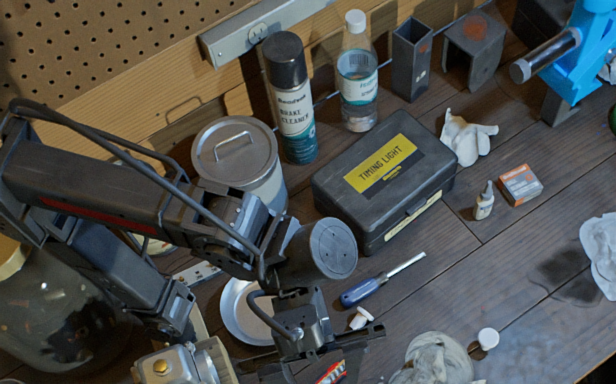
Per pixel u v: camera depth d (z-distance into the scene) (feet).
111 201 1.958
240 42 3.025
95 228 2.434
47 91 2.704
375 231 3.300
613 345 3.326
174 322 2.907
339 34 3.525
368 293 3.381
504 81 3.912
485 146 3.718
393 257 3.513
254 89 3.452
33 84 2.641
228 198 1.973
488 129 3.748
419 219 3.592
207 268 3.453
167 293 2.863
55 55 2.601
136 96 3.010
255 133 3.244
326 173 3.369
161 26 2.798
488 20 3.647
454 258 3.507
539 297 3.423
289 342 1.916
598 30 3.148
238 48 3.046
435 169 3.371
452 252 3.519
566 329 3.359
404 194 3.321
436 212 3.606
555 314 3.388
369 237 3.312
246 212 1.978
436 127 3.802
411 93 3.774
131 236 2.886
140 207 1.959
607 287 3.426
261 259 1.957
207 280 3.477
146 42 2.814
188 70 3.079
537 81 3.909
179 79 3.088
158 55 2.909
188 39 2.941
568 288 3.434
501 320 3.380
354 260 2.037
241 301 3.393
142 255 2.860
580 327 3.362
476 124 3.799
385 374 3.286
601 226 3.480
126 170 1.996
